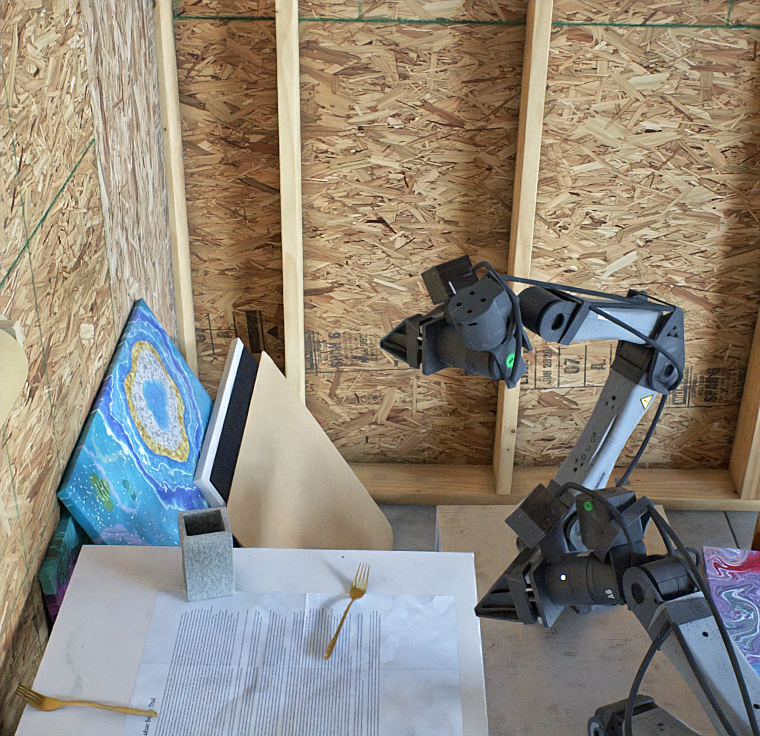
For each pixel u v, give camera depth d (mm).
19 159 1650
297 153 2761
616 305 1594
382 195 2916
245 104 2808
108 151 2177
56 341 1855
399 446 3282
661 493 3202
